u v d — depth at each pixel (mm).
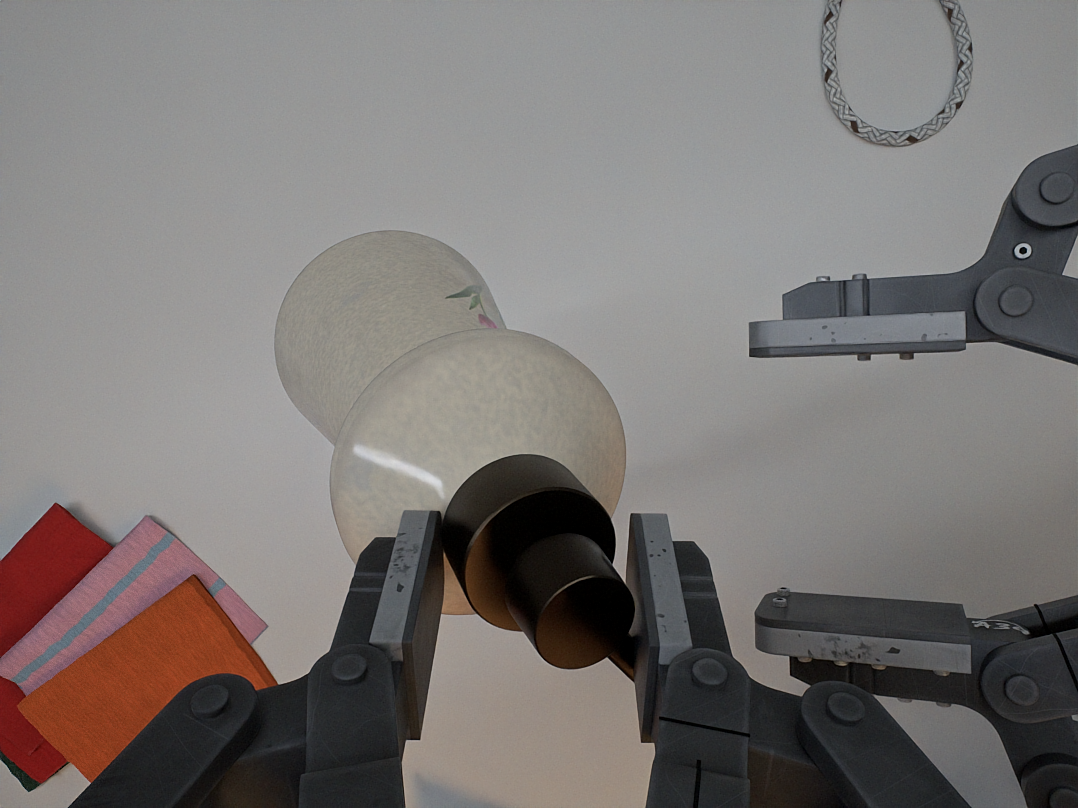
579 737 555
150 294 567
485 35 562
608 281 557
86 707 542
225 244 566
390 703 120
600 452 188
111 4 570
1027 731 148
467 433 171
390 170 563
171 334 566
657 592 143
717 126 556
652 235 557
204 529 564
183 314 566
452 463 169
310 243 564
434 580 158
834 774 114
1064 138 549
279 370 269
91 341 568
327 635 561
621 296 557
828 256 553
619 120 558
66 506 567
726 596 552
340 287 244
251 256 565
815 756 118
